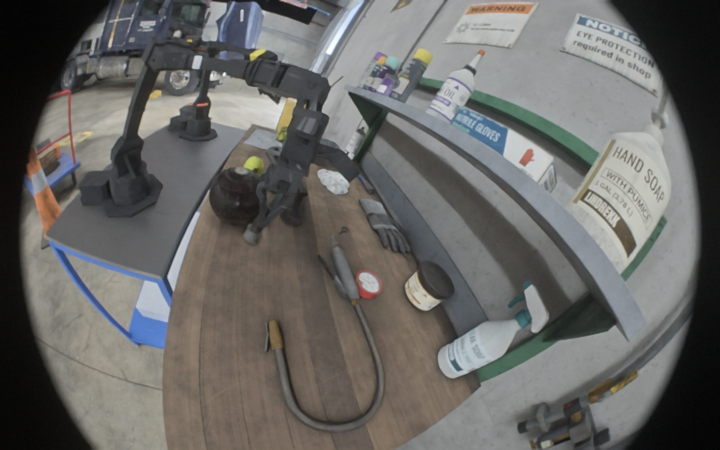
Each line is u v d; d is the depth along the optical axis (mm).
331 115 2013
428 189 729
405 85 543
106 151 908
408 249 652
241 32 2564
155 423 302
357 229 618
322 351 298
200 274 273
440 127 332
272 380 223
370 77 740
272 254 393
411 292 482
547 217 169
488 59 480
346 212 660
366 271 464
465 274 550
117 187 236
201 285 262
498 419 317
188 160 532
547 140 340
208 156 609
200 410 135
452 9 594
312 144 252
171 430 89
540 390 262
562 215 152
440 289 447
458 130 295
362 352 330
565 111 282
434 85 675
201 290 257
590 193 147
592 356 182
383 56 727
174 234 344
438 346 419
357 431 212
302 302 350
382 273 524
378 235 653
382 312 425
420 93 815
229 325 248
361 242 579
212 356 200
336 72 2378
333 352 305
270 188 240
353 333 352
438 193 685
